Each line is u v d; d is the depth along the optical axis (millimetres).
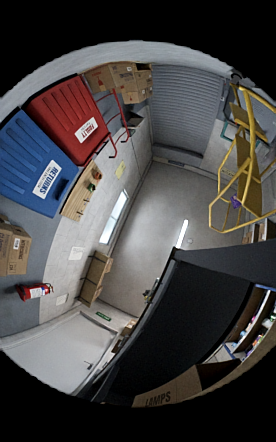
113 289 2588
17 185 307
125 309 2404
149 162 3004
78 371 377
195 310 397
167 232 2713
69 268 1414
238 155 390
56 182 524
